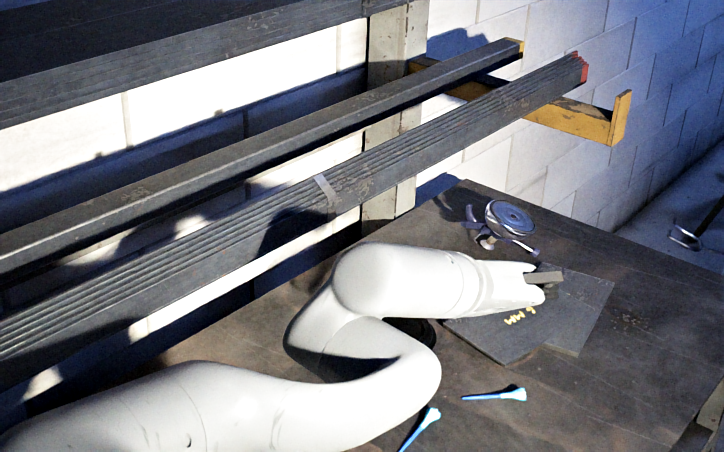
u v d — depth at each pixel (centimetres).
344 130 111.8
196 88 119.6
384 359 64.9
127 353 125.0
